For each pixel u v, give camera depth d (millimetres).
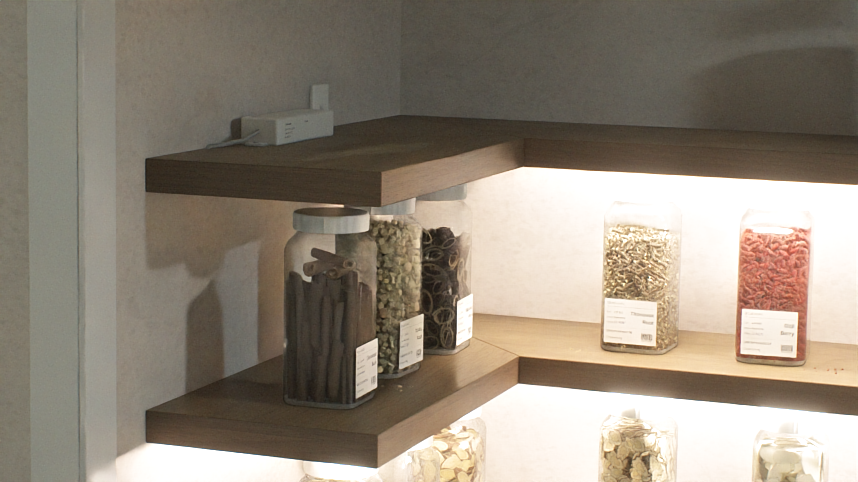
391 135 2541
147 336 2223
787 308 2530
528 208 2846
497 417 2900
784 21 2685
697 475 2802
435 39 2866
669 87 2752
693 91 2741
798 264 2518
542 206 2838
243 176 2151
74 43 2043
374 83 2802
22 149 2089
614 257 2598
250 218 2452
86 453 2097
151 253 2220
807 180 2419
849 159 2398
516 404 2887
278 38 2496
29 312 2101
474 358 2555
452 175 2298
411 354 2439
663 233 2623
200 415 2206
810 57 2678
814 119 2686
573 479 2869
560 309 2846
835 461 2729
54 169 2069
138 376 2209
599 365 2541
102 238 2100
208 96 2326
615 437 2591
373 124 2710
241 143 2391
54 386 2100
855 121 2667
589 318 2832
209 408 2242
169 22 2226
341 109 2697
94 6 2055
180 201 2277
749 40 2705
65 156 2063
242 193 2154
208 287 2357
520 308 2867
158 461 2266
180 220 2280
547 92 2816
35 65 2063
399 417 2214
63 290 2082
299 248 2596
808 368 2529
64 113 2057
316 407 2256
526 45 2819
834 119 2676
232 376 2417
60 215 2073
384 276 2394
